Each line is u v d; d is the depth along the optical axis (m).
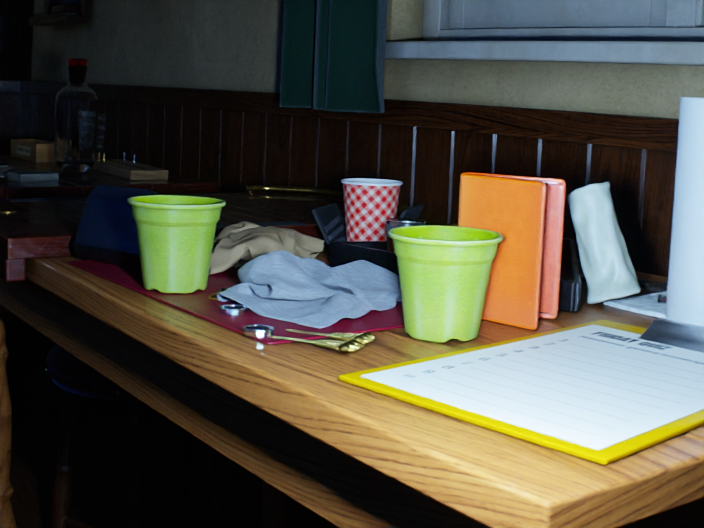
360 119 2.014
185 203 1.070
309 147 2.179
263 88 2.320
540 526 0.538
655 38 1.548
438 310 0.866
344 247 1.184
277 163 2.283
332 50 1.871
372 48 1.904
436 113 1.834
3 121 3.689
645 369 0.791
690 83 1.415
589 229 1.046
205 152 2.549
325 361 0.800
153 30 2.778
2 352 1.528
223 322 0.901
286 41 1.982
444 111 1.817
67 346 1.221
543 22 1.762
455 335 0.872
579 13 1.696
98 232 1.150
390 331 0.908
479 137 1.764
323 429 0.700
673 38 1.521
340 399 0.704
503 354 0.824
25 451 2.610
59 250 1.186
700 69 1.401
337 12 1.865
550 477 0.572
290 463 0.821
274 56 2.280
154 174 2.240
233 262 1.115
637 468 0.589
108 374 1.119
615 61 1.472
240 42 2.399
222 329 0.886
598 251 1.043
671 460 0.603
